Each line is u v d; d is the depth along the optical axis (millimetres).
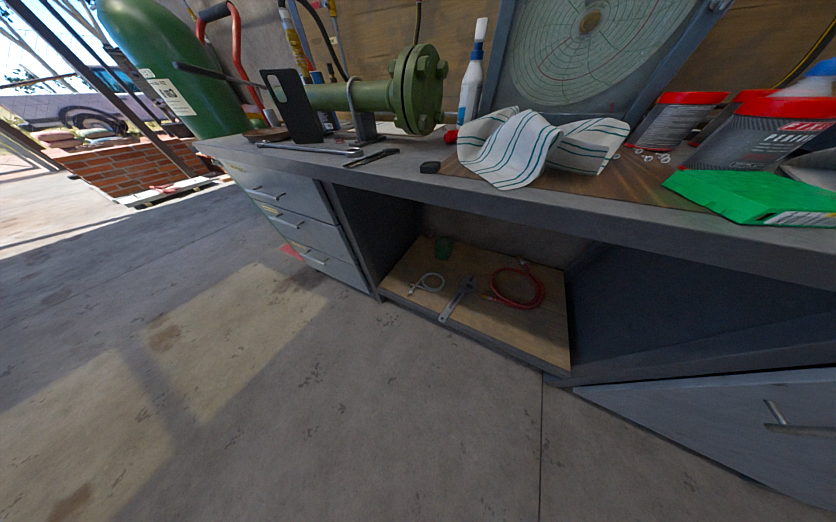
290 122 470
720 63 380
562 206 216
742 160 233
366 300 1027
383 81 372
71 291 1145
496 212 259
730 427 372
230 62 997
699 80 404
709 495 517
